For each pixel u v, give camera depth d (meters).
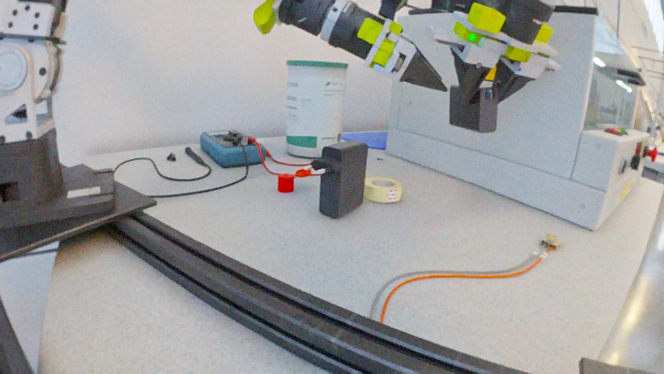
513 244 0.361
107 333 0.192
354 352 0.172
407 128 0.682
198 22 0.674
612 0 2.342
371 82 1.005
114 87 0.616
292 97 0.631
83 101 0.586
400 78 0.344
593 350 0.195
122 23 0.582
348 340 0.177
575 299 0.258
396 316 0.242
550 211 0.454
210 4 0.675
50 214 0.256
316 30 0.374
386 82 1.039
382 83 1.031
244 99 0.799
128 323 0.205
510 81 0.373
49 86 0.257
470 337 0.220
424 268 0.309
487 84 0.514
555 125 0.430
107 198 0.295
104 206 0.288
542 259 0.326
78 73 0.561
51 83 0.259
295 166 0.603
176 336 0.202
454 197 0.502
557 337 0.214
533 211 0.464
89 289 0.231
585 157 0.399
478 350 0.207
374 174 0.588
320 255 0.322
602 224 0.427
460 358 0.165
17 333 0.592
